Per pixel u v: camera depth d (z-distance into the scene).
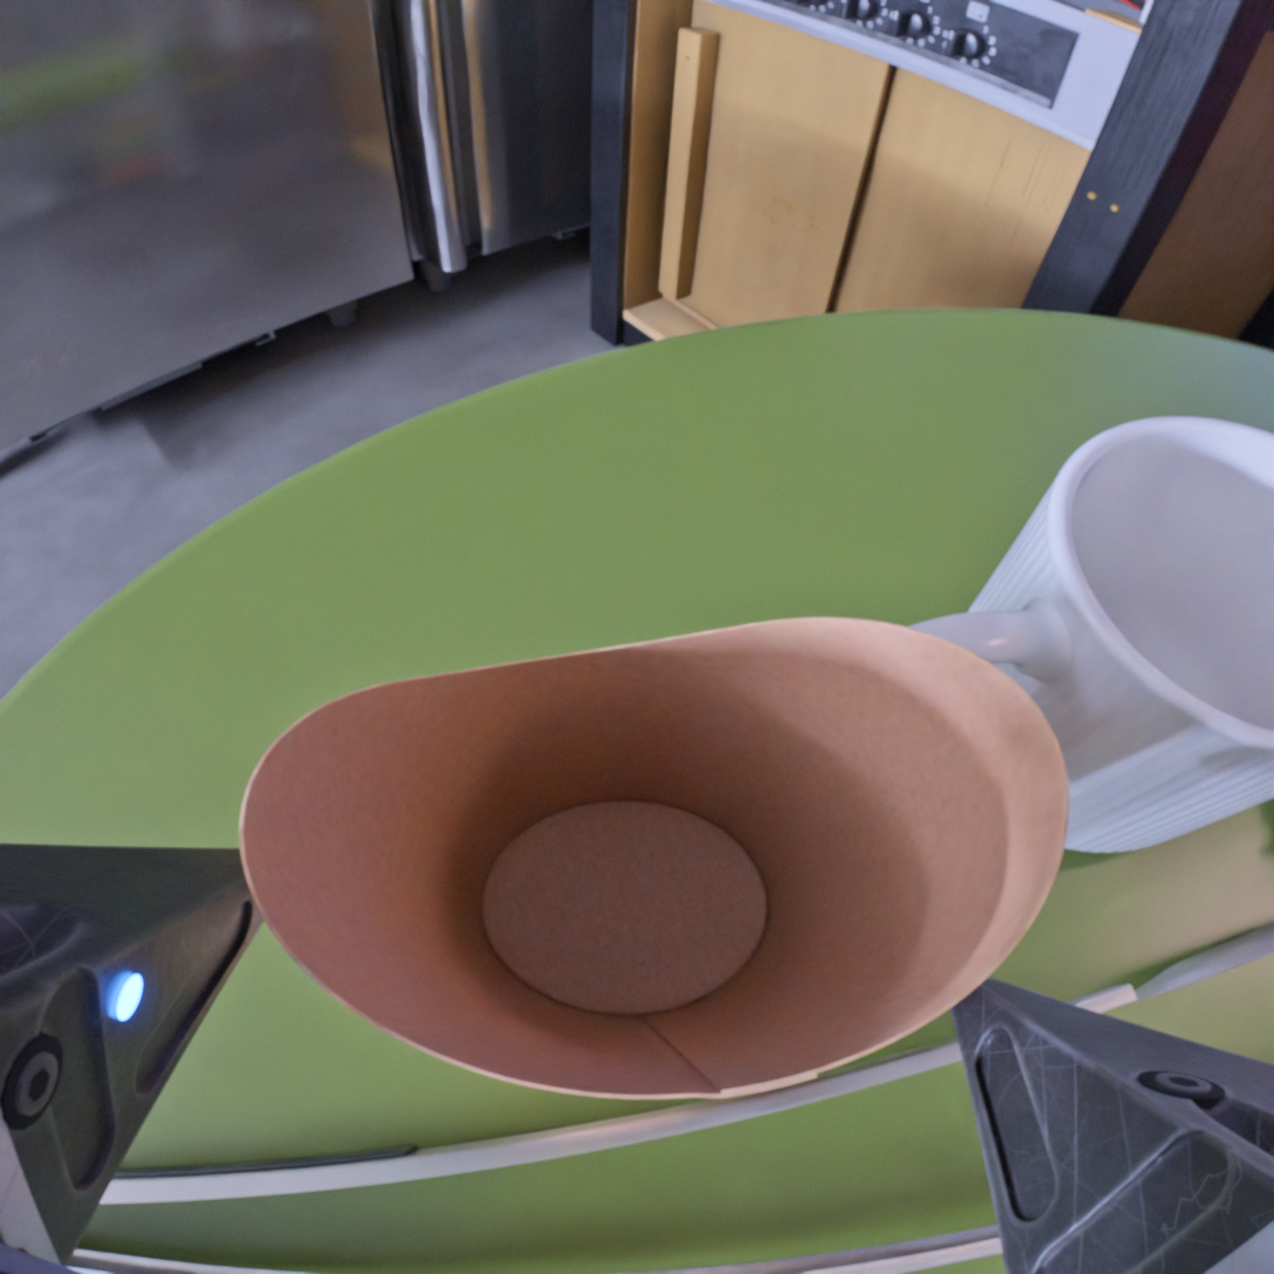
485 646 0.236
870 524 0.260
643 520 0.257
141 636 0.234
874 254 0.917
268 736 0.221
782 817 0.181
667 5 0.774
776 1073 0.081
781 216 0.958
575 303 1.344
